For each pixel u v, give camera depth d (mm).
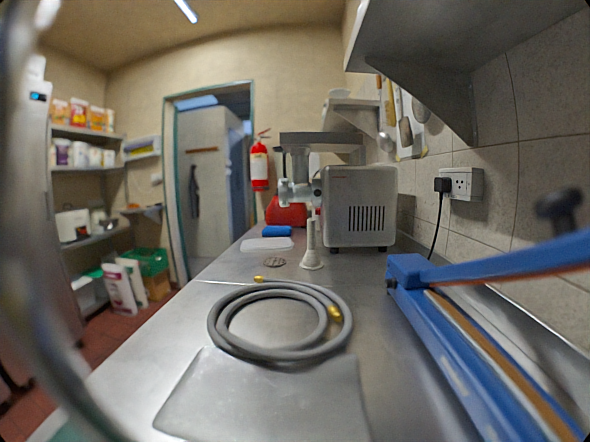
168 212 1888
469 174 327
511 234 253
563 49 83
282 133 608
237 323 330
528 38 130
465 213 386
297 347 252
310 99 1616
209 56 1571
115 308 1442
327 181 625
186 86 1639
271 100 1636
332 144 616
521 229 230
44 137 719
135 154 1769
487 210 315
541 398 66
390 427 138
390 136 807
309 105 1627
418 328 259
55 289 817
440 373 190
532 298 192
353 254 661
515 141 227
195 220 3036
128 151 1686
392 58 313
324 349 242
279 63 1564
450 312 229
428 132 515
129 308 1444
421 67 314
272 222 1058
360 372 220
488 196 311
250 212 4035
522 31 125
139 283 1583
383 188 615
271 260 615
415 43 251
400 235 689
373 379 206
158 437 117
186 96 1716
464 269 201
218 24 1387
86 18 744
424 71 315
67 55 1008
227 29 1483
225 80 1616
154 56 1578
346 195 627
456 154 403
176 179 2018
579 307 106
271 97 1630
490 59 224
